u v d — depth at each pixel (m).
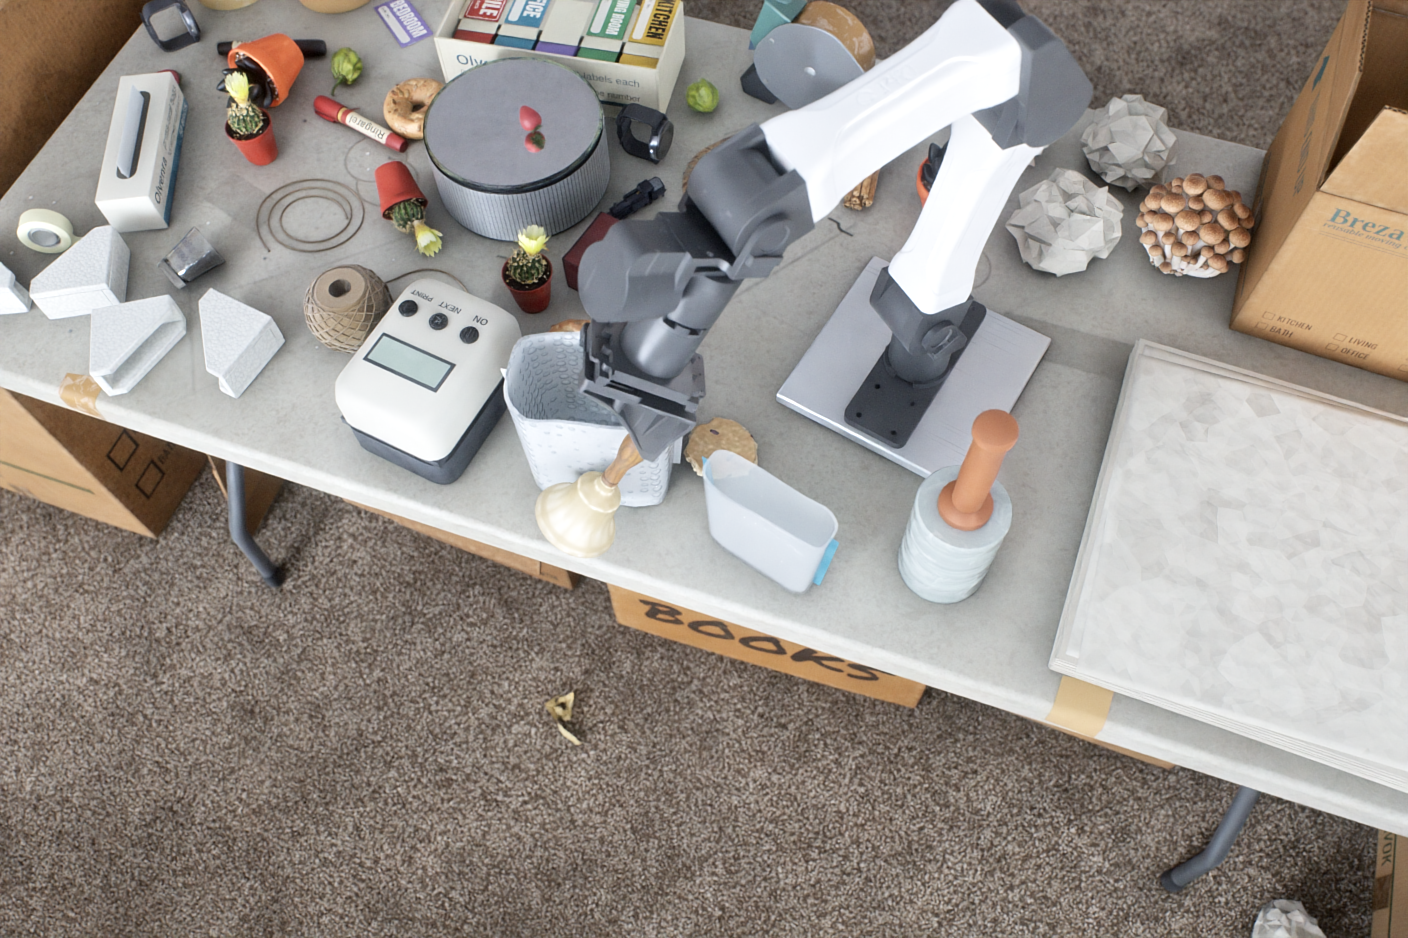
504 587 1.934
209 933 1.685
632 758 1.791
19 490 2.005
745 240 0.806
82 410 1.259
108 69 1.467
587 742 1.805
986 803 1.752
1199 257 1.224
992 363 1.210
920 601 1.106
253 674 1.868
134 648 1.895
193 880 1.726
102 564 1.965
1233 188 1.330
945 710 1.815
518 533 1.150
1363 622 1.048
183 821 1.764
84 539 1.988
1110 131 1.290
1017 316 1.255
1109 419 1.193
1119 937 1.654
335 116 1.397
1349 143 1.290
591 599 1.916
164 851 1.741
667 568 1.128
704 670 1.860
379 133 1.378
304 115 1.419
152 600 1.933
